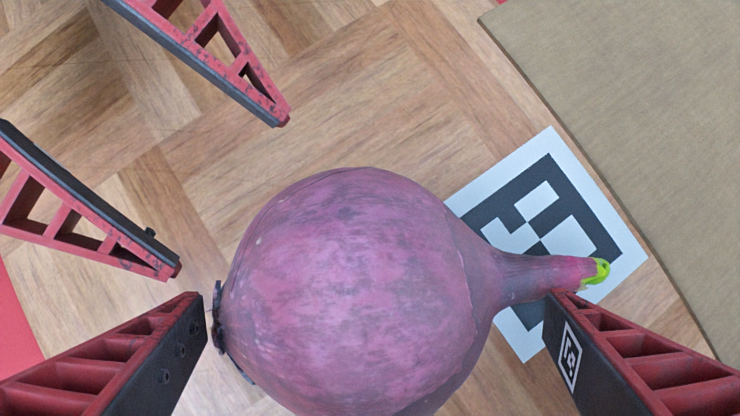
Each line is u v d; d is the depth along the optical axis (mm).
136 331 120
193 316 133
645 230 221
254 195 228
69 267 221
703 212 222
